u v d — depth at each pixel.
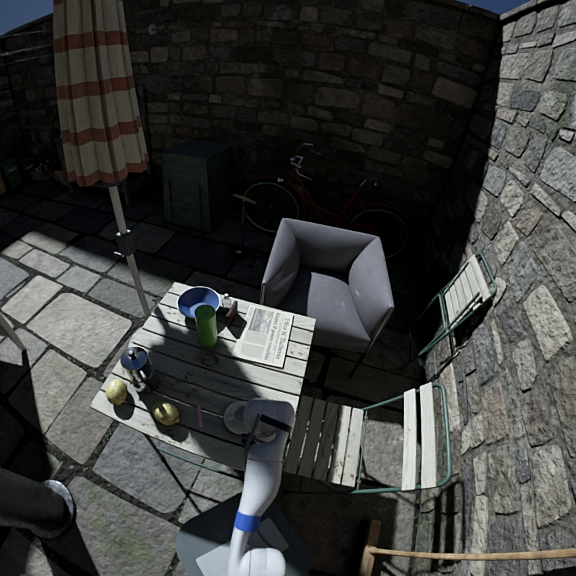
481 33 1.476
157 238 2.790
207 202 2.739
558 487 0.503
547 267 0.888
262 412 0.520
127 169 0.926
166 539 1.014
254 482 0.446
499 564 0.542
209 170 2.557
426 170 2.431
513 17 1.161
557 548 0.396
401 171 2.528
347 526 1.137
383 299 1.403
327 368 1.873
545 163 0.961
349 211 2.998
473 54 1.614
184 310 1.173
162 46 2.346
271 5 1.863
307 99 2.375
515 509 0.615
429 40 1.685
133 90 0.830
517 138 1.215
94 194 3.468
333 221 2.717
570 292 0.728
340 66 2.080
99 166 0.847
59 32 0.555
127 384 0.915
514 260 1.143
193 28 2.160
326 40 1.964
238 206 3.430
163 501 1.153
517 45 1.163
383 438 1.516
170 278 2.371
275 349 1.098
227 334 1.137
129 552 0.929
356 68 2.052
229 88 2.501
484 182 1.607
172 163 2.584
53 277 2.219
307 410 1.183
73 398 1.472
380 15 1.685
